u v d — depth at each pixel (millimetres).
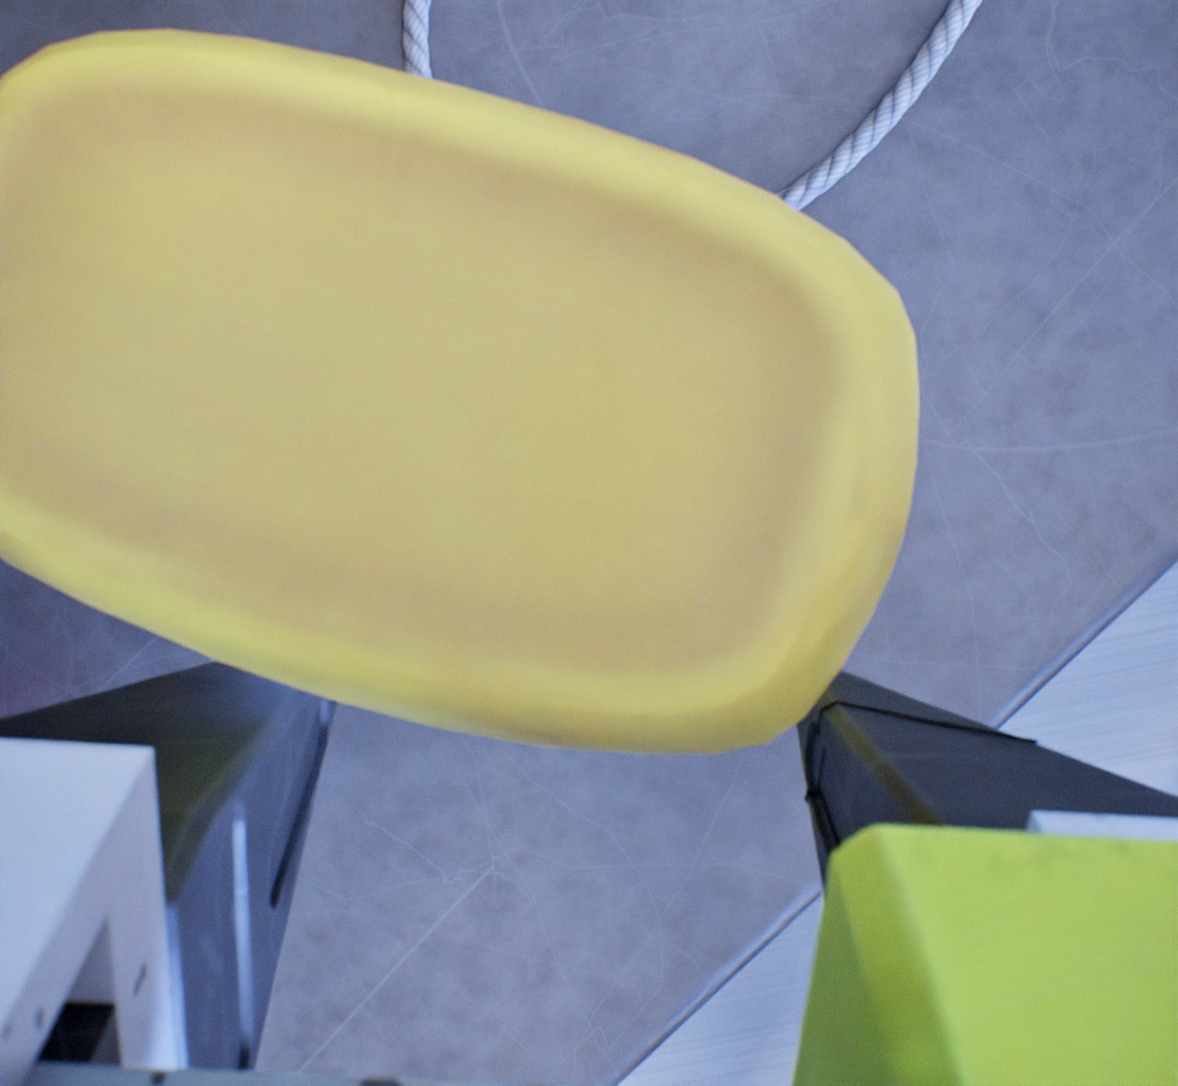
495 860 225
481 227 83
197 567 82
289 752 104
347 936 225
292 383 83
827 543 80
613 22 230
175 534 83
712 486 81
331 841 226
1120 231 223
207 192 84
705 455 81
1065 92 225
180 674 112
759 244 81
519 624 81
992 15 226
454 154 83
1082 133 224
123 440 83
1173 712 1103
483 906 224
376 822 226
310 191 84
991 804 90
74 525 83
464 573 82
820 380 80
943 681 221
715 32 229
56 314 84
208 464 83
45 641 231
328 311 83
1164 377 222
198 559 83
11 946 53
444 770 226
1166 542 220
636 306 82
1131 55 224
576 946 223
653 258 82
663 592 81
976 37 226
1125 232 223
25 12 237
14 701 231
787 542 80
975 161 225
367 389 83
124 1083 52
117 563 82
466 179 83
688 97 229
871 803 100
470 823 225
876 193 226
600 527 81
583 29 230
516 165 82
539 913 224
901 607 222
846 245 84
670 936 222
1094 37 225
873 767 101
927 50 222
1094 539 221
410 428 82
